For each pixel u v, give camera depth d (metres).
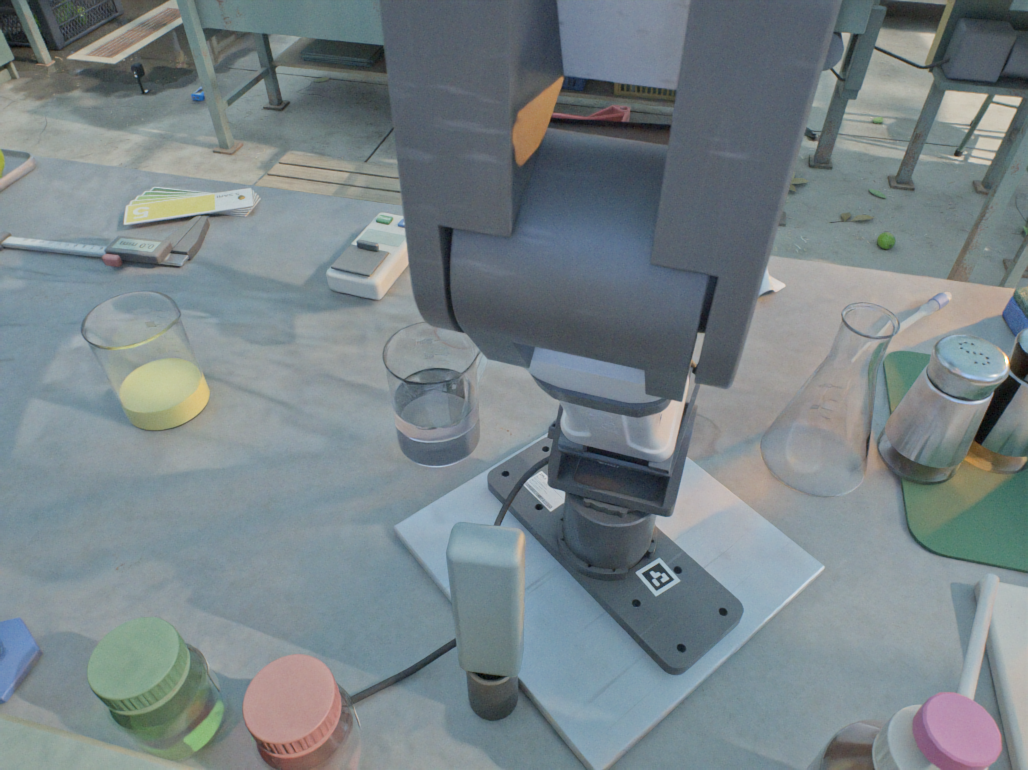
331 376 0.673
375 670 0.477
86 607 0.508
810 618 0.505
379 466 0.598
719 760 0.439
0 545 0.543
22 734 0.206
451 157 0.173
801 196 2.562
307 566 0.532
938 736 0.281
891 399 0.650
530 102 0.175
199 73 2.577
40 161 0.958
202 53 2.525
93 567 0.531
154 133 2.878
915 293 0.766
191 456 0.605
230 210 0.858
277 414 0.639
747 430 0.628
